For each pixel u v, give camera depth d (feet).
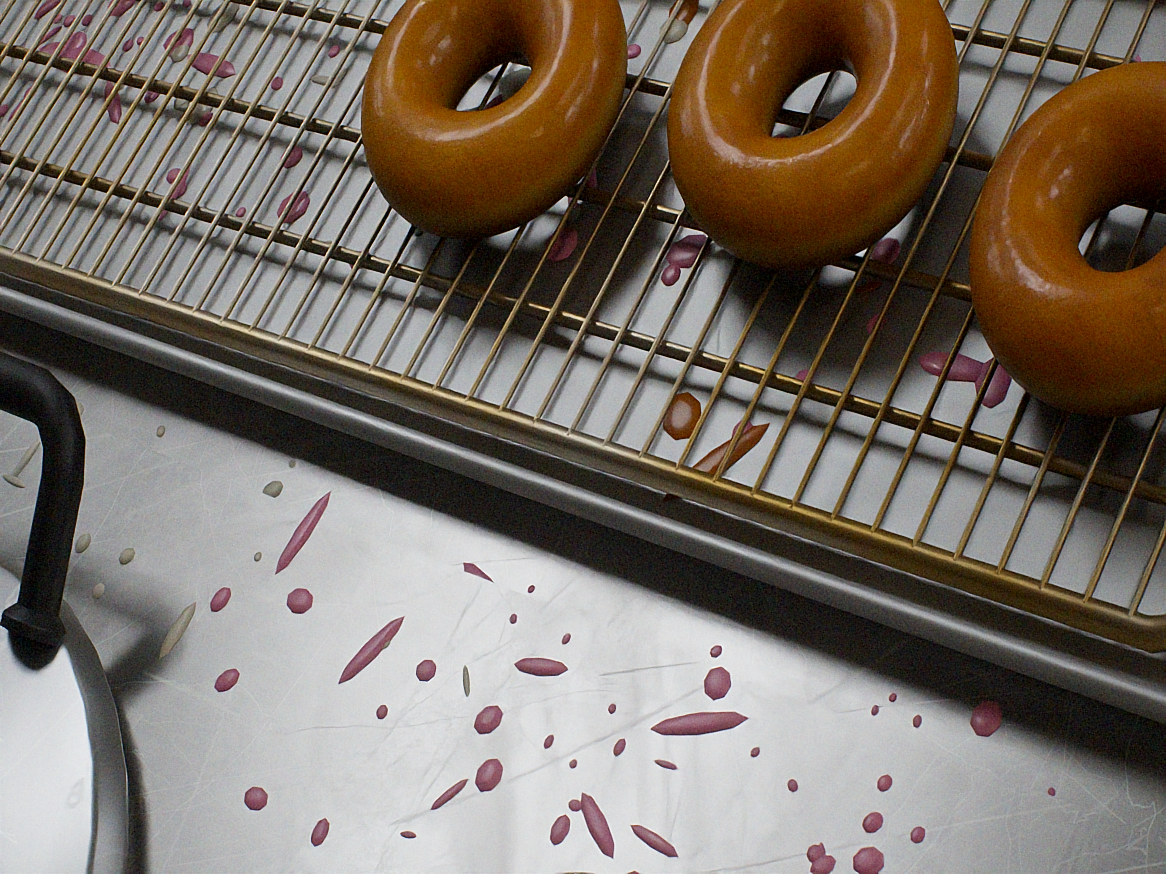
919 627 2.270
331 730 2.427
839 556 2.401
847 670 2.338
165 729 2.506
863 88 2.516
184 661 2.542
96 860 2.382
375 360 2.709
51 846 2.398
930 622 2.264
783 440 2.496
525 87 2.697
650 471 2.493
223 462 2.776
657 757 2.272
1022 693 2.255
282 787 2.414
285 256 2.900
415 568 2.491
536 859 2.265
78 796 2.422
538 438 2.573
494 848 2.288
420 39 2.799
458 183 2.676
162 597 2.598
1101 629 2.219
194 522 2.635
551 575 2.525
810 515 2.392
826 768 2.200
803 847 2.168
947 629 2.253
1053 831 2.085
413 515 2.633
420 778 2.358
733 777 2.231
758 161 2.507
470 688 2.390
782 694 2.256
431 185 2.691
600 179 2.774
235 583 2.570
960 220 2.554
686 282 2.599
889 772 2.174
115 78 3.147
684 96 2.595
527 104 2.676
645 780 2.264
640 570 2.486
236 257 2.931
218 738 2.474
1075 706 2.227
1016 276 2.311
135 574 2.629
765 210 2.494
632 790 2.264
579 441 2.545
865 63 2.542
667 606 2.452
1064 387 2.282
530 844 2.275
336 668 2.464
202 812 2.434
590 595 2.494
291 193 2.949
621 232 2.721
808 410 2.504
